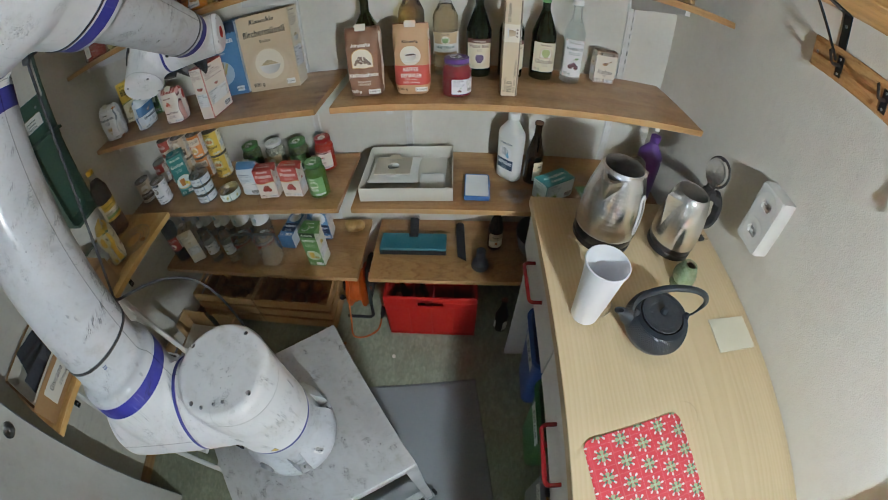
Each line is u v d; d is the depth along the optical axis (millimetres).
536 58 945
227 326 459
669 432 521
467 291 1768
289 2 873
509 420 1408
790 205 513
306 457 540
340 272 1405
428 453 1316
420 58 825
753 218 619
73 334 248
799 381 460
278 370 459
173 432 378
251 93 1017
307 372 709
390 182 1196
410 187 1188
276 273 1402
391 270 1410
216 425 373
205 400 377
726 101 723
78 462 560
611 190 706
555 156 1330
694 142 915
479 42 908
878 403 219
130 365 333
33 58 435
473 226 1575
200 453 1226
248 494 516
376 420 643
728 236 777
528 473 1244
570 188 1138
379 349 1652
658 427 531
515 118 1057
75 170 787
